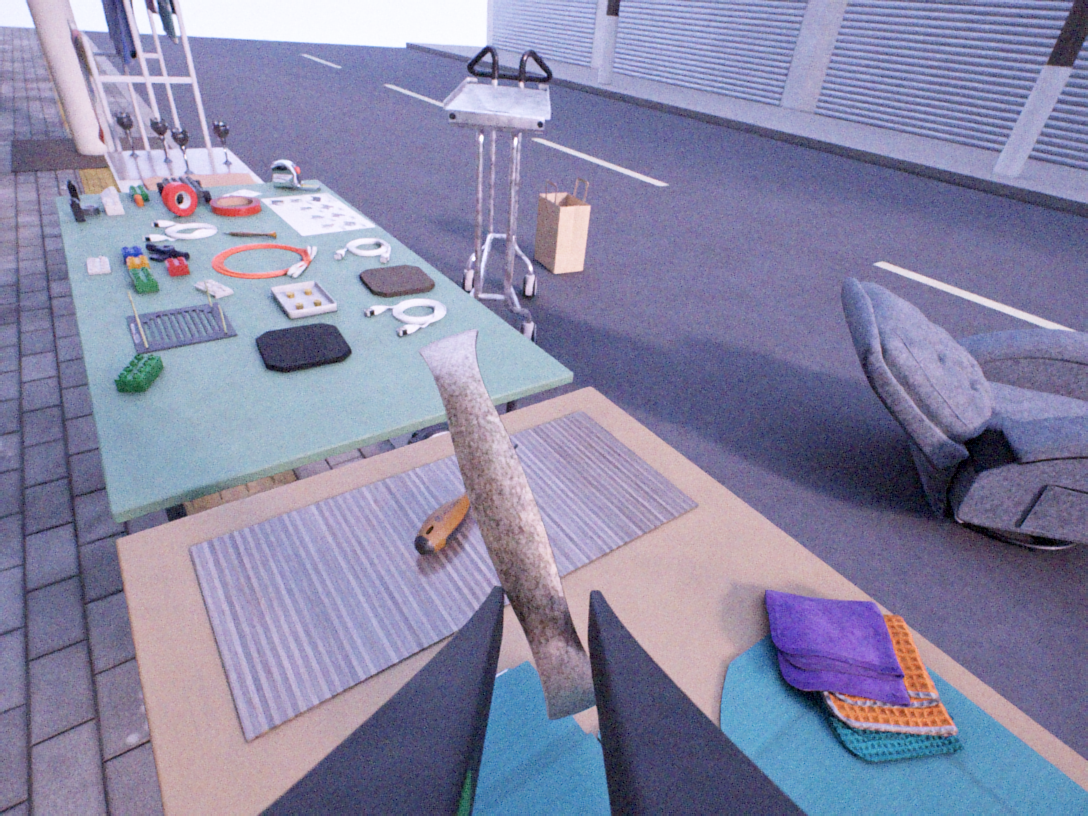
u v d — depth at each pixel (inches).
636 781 3.92
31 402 75.46
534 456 28.75
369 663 19.21
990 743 18.82
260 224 52.44
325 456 28.31
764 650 20.90
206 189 59.40
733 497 27.71
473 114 72.60
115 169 86.51
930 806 17.10
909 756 18.05
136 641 19.25
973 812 17.07
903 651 20.29
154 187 79.21
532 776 16.83
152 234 48.27
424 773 3.84
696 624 21.69
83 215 49.06
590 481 27.59
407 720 4.44
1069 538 62.71
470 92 87.85
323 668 18.93
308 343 35.22
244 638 19.54
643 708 4.77
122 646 49.71
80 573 55.48
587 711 18.64
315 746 17.08
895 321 63.27
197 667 18.71
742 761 4.13
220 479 25.76
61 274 106.33
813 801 16.93
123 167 87.70
